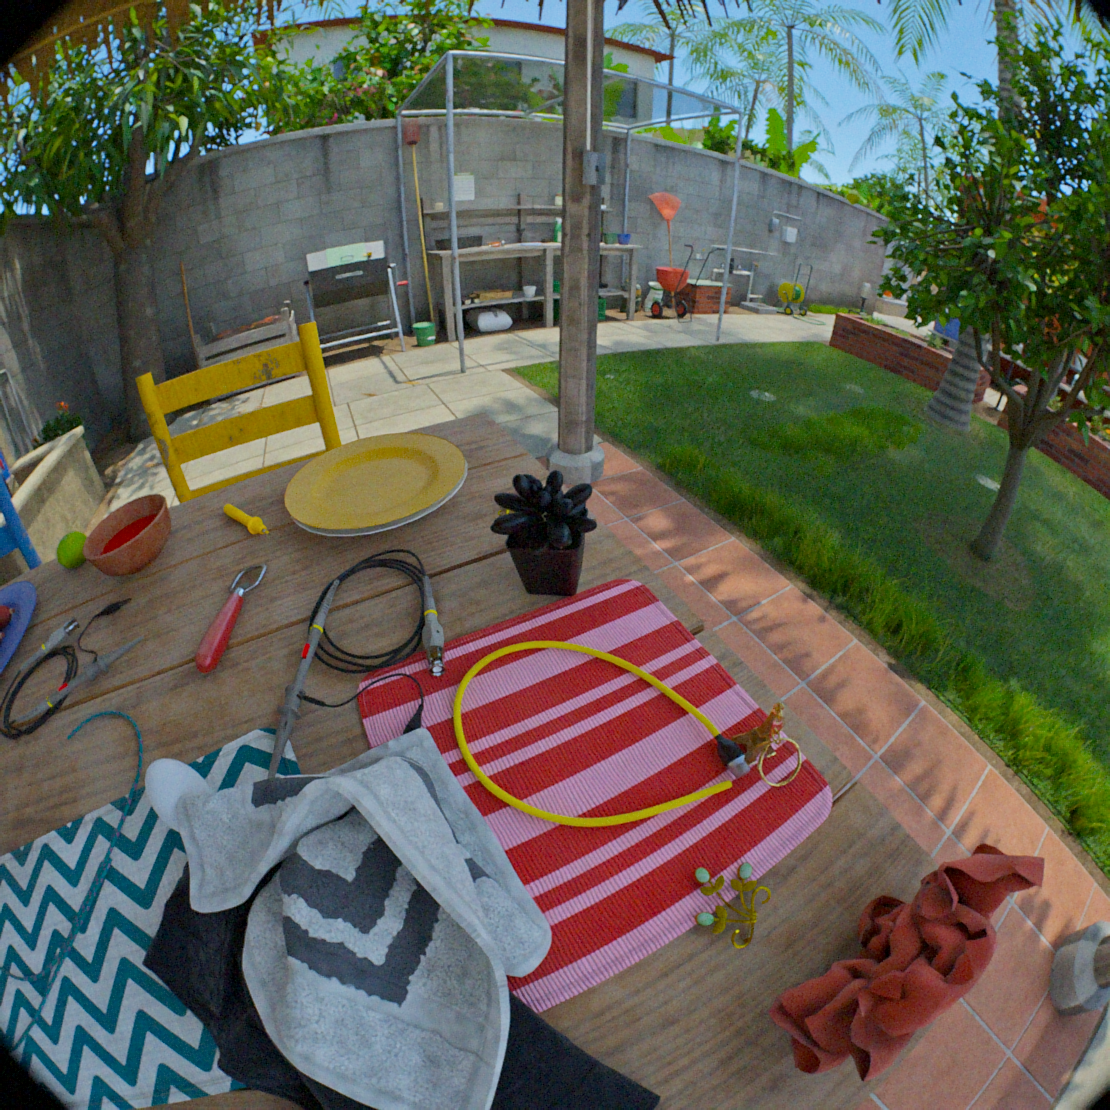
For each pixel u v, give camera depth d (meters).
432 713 0.300
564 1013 0.161
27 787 0.178
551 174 3.940
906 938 0.146
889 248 10.052
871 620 1.350
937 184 1.207
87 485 1.781
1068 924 0.472
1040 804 0.778
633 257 4.331
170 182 1.897
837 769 0.267
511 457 0.588
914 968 0.124
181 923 0.151
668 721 0.300
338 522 0.431
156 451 2.413
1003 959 0.491
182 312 2.937
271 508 0.497
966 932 0.133
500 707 0.306
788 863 0.221
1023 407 1.355
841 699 1.139
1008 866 0.147
